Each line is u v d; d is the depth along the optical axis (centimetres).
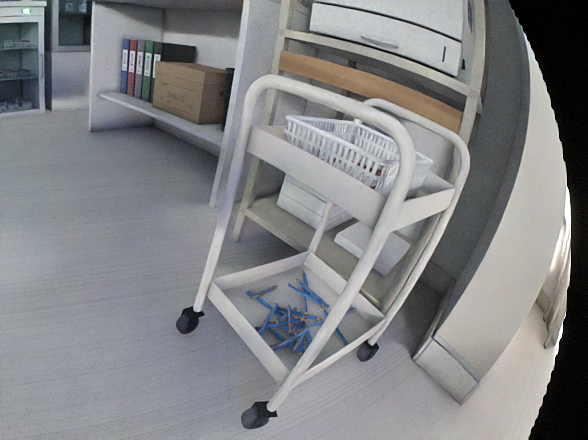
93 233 120.8
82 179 159.0
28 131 223.9
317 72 72.5
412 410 56.8
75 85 269.7
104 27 188.3
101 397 68.2
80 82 270.2
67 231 121.4
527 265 33.8
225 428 61.4
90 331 83.7
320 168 43.0
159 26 203.1
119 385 70.8
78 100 278.4
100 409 65.8
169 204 141.3
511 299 39.2
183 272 104.1
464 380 52.3
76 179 158.9
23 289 95.5
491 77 52.0
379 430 54.9
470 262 70.1
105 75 206.8
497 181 62.0
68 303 91.7
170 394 68.8
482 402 49.6
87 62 263.0
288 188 107.9
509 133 51.6
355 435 55.4
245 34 99.3
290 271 85.4
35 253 109.9
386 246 88.8
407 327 80.7
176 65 153.5
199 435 60.4
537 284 29.9
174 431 61.4
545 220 26.3
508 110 49.0
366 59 67.7
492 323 45.0
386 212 32.2
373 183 48.7
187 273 103.7
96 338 81.9
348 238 91.8
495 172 62.1
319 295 77.1
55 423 62.7
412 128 92.2
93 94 210.5
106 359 76.6
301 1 116.7
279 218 106.1
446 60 43.1
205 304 92.4
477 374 48.8
